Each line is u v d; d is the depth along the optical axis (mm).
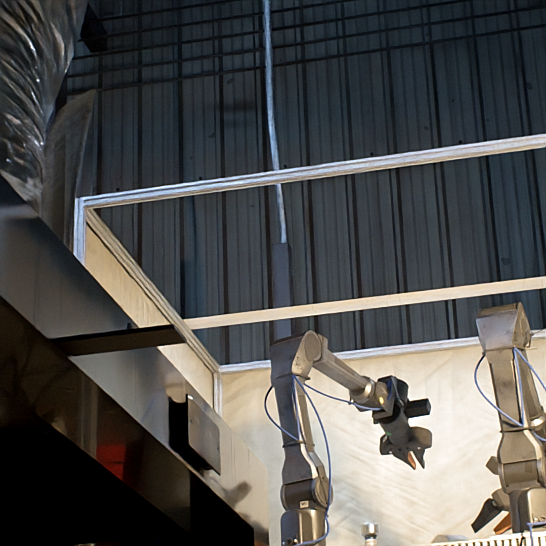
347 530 3817
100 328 1460
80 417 1523
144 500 2040
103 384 1448
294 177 2974
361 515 3821
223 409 4017
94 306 1450
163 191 3032
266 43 5784
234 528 1986
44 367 1381
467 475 3797
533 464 2695
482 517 2949
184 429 1713
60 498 2070
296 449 2801
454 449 3828
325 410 3949
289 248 5546
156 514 2029
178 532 2012
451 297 3644
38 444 1911
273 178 2981
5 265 1236
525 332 2763
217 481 1831
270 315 3712
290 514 2745
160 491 1799
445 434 3846
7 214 1255
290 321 5408
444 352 3933
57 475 2048
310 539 2733
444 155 2914
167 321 3668
